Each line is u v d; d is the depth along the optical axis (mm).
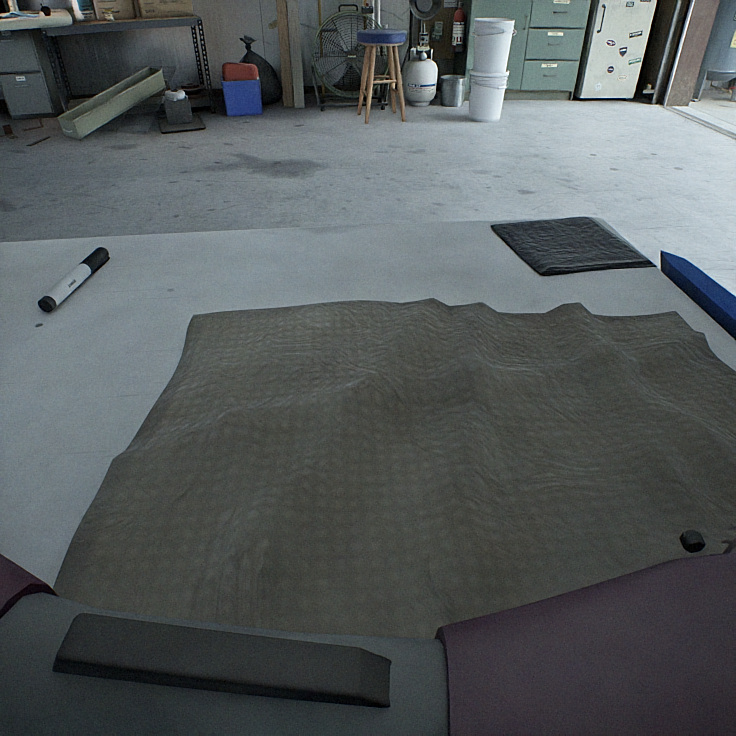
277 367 506
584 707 135
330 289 633
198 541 359
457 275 660
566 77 4988
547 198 3019
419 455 418
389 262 688
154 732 142
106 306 606
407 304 586
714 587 152
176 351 536
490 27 3994
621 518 366
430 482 391
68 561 343
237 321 574
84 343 548
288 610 318
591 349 503
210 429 422
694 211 2882
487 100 4308
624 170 3434
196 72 5201
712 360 514
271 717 143
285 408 448
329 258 698
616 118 4583
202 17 4920
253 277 658
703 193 3110
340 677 142
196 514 375
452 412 445
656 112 4797
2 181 3349
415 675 150
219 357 517
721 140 4066
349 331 552
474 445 413
